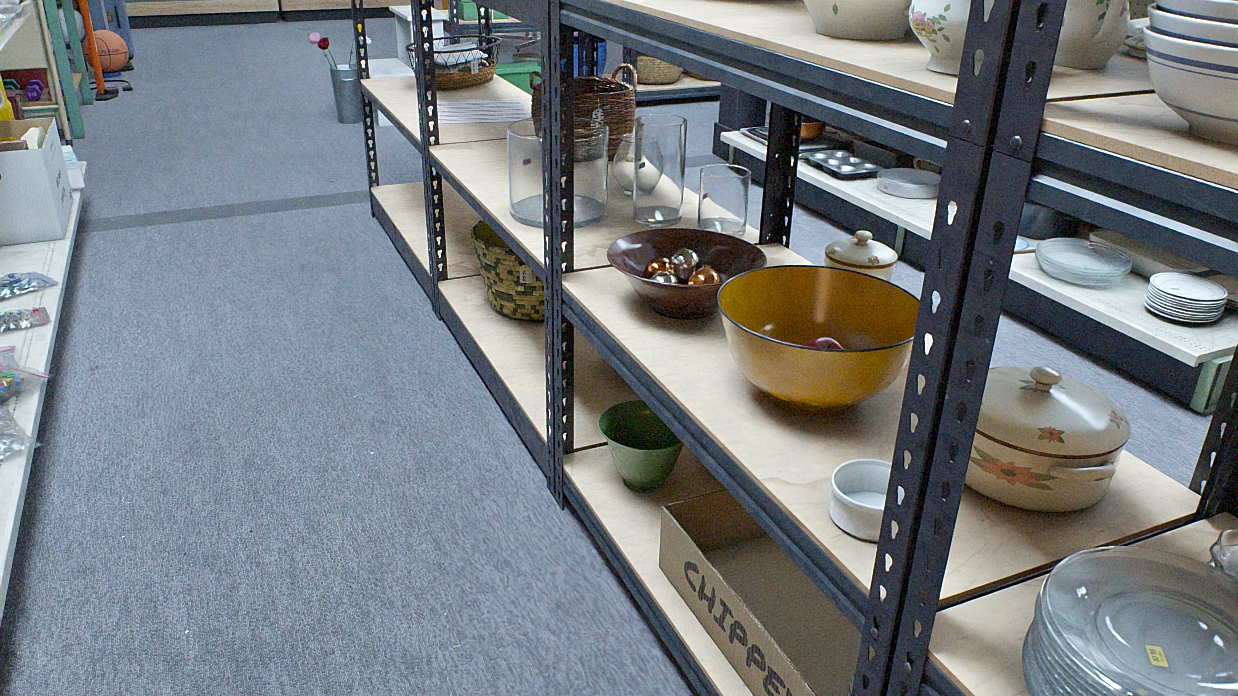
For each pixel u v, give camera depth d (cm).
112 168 380.7
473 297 246.6
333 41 674.1
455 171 219.5
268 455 196.3
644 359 135.9
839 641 136.8
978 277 72.3
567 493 177.4
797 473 110.6
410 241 283.0
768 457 113.5
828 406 118.4
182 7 716.9
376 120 462.0
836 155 349.2
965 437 76.4
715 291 141.8
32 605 154.9
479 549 170.4
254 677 142.2
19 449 166.6
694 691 141.5
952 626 88.2
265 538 171.9
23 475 160.7
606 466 177.3
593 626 153.4
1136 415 218.2
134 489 184.5
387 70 446.4
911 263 302.6
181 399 216.2
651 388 133.4
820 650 135.1
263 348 240.0
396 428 206.8
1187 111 58.6
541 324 232.6
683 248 153.9
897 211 297.2
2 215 252.0
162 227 319.2
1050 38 62.7
